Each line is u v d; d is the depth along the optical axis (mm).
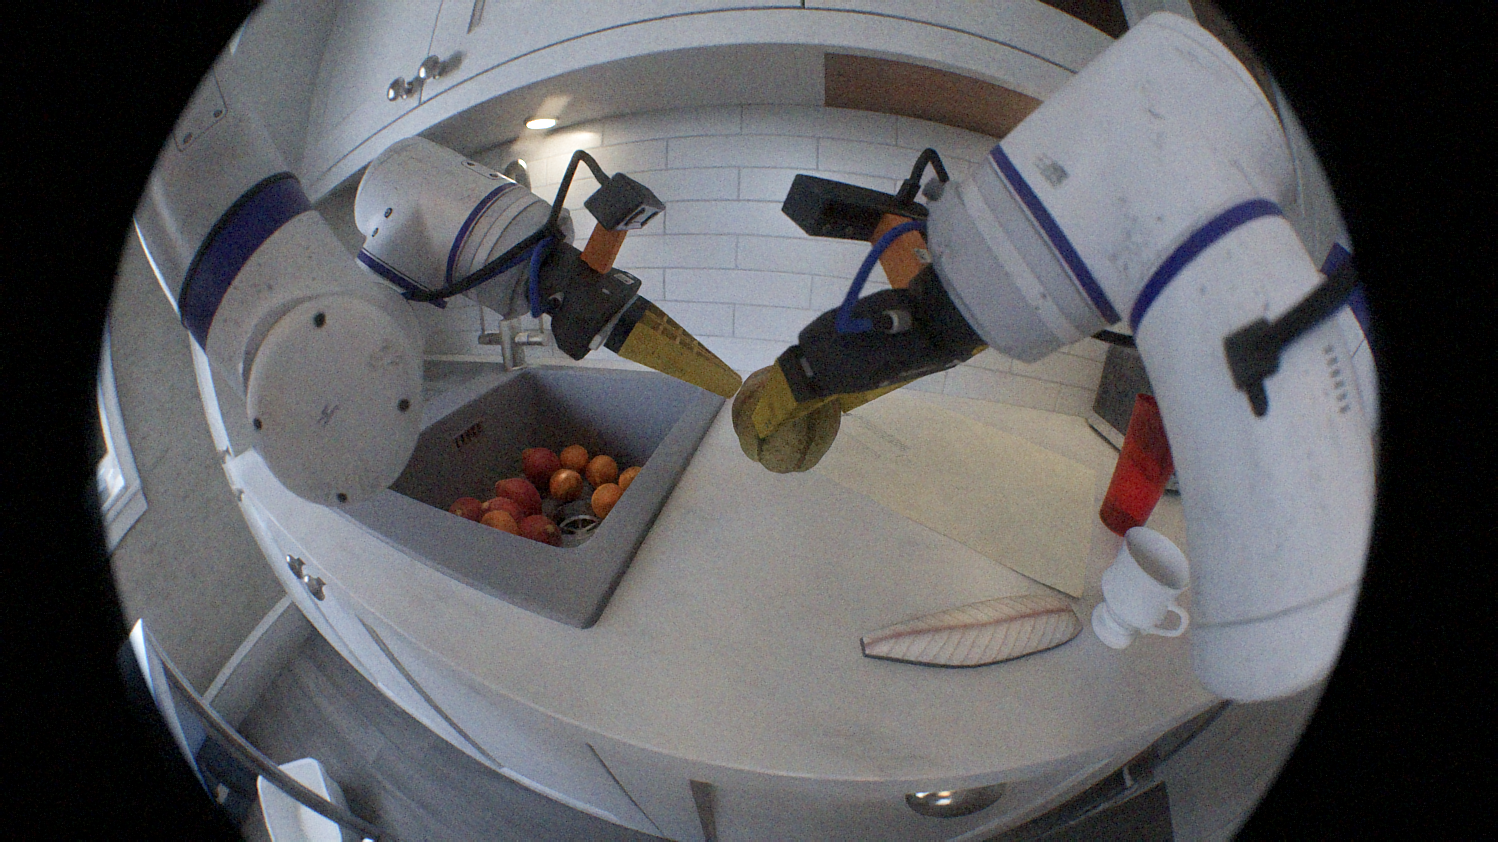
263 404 86
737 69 403
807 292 680
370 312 118
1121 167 72
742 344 742
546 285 266
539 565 294
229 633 423
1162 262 69
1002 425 593
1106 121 70
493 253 234
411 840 390
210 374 273
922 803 192
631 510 368
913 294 198
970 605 257
